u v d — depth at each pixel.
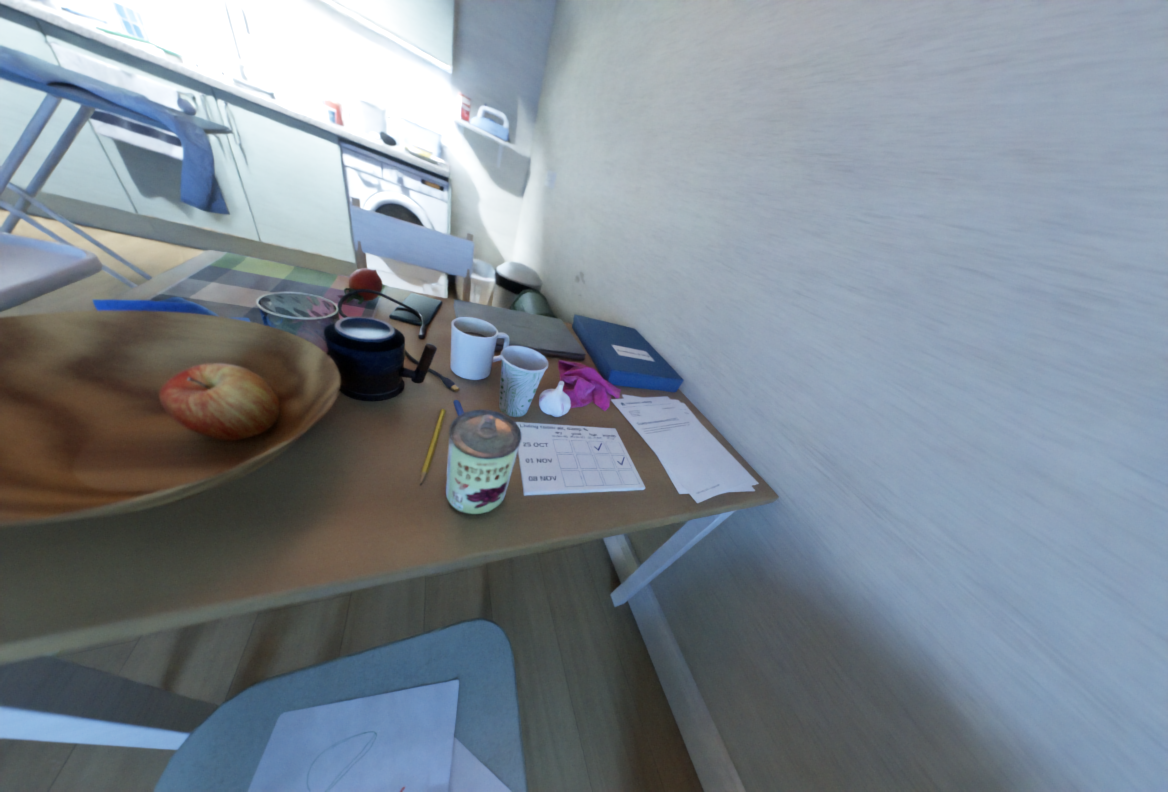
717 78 0.784
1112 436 0.318
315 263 2.056
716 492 0.539
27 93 1.289
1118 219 0.317
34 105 1.312
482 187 2.461
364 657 0.425
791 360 0.607
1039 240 0.359
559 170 1.814
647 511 0.451
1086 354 0.331
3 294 0.335
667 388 0.815
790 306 0.611
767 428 0.648
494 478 0.311
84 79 0.800
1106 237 0.323
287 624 0.728
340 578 0.261
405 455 0.379
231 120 1.510
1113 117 0.321
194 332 0.329
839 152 0.541
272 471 0.310
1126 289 0.313
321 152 1.683
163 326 0.316
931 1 0.442
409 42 1.679
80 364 0.280
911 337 0.454
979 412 0.396
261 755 0.337
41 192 1.502
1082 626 0.330
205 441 0.304
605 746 0.757
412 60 1.901
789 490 0.605
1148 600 0.300
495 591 0.942
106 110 0.729
